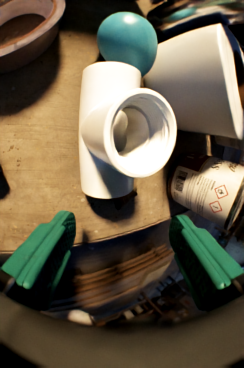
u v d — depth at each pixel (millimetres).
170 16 83
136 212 211
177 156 229
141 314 3054
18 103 81
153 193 220
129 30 66
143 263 1426
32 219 119
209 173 173
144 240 1590
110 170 102
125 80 83
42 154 111
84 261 1130
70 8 57
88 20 78
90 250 1133
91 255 1160
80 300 829
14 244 107
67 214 85
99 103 85
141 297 2641
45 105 98
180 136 218
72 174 135
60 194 133
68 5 52
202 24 77
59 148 119
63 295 767
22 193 107
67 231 80
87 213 160
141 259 1503
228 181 149
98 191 106
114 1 73
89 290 901
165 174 224
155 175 210
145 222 233
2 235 96
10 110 79
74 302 786
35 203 118
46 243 52
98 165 99
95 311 1671
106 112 59
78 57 96
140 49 81
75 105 115
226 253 50
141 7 94
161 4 72
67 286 895
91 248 1132
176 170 216
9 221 101
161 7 75
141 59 90
